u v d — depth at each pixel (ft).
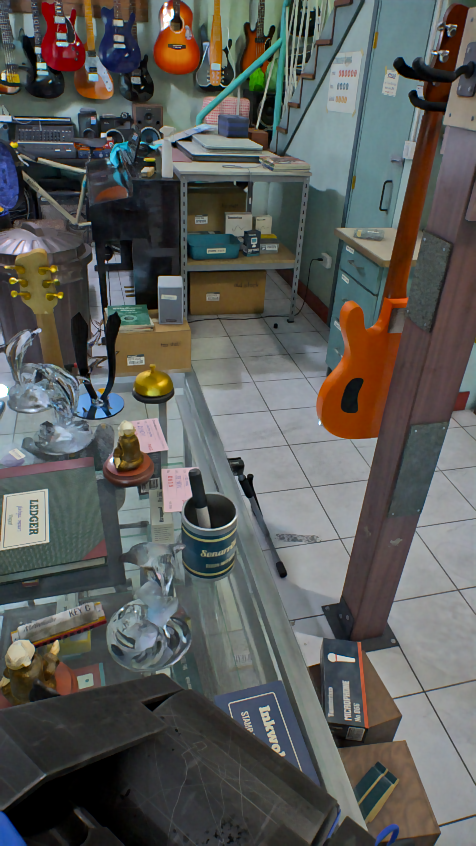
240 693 1.854
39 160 13.843
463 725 4.854
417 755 4.619
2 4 13.173
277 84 14.142
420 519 7.079
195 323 12.020
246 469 7.769
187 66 15.093
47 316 4.331
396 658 5.377
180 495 2.764
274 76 15.533
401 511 4.531
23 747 0.405
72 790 0.566
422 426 4.061
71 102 15.510
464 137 3.165
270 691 1.865
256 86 15.269
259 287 12.354
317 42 11.173
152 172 9.681
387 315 4.346
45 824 0.493
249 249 11.489
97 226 9.597
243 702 1.828
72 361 9.205
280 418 8.944
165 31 14.582
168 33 14.620
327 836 0.604
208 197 12.129
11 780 0.379
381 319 4.429
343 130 10.731
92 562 2.335
